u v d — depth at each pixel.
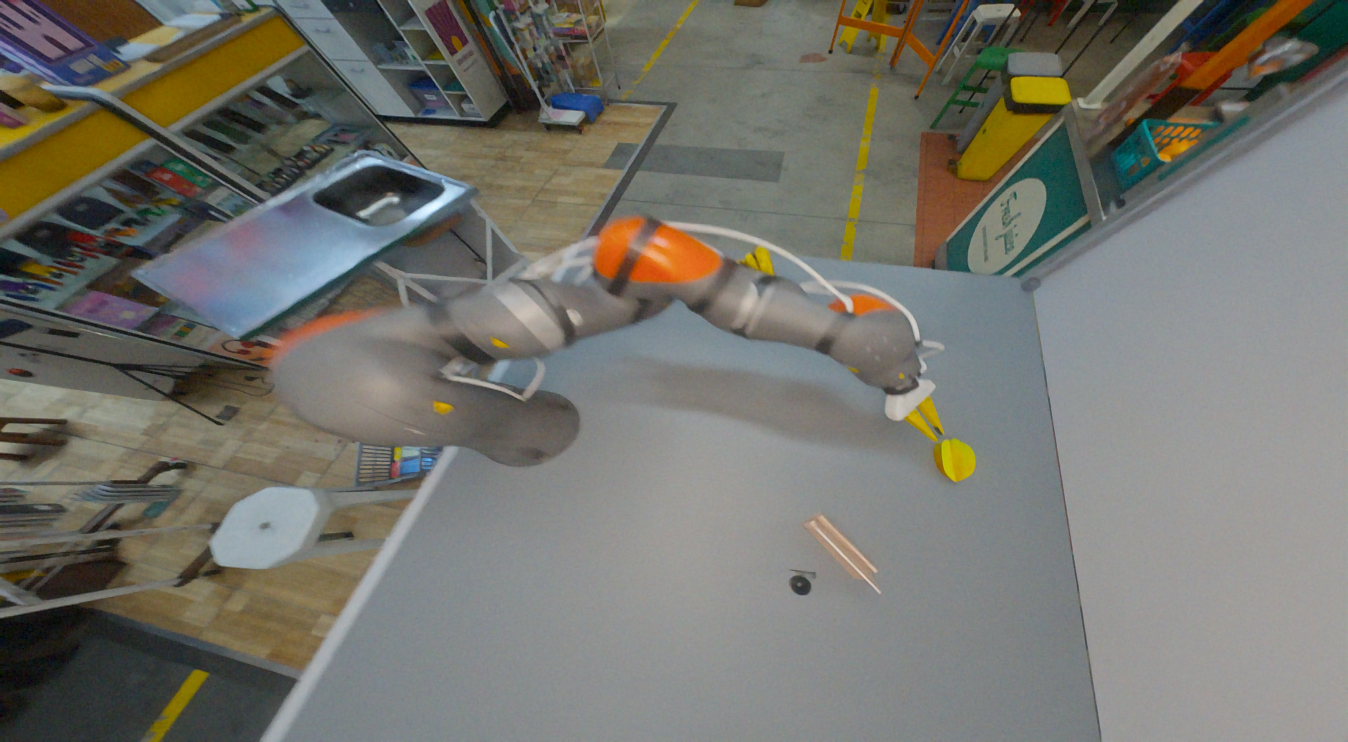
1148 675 0.475
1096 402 0.641
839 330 0.456
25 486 1.700
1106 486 0.587
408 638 0.602
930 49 3.193
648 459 0.723
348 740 0.546
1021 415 0.727
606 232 0.448
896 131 2.657
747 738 0.525
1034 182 1.312
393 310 0.408
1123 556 0.538
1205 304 0.521
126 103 1.328
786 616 0.591
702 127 2.804
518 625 0.603
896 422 0.733
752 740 0.524
